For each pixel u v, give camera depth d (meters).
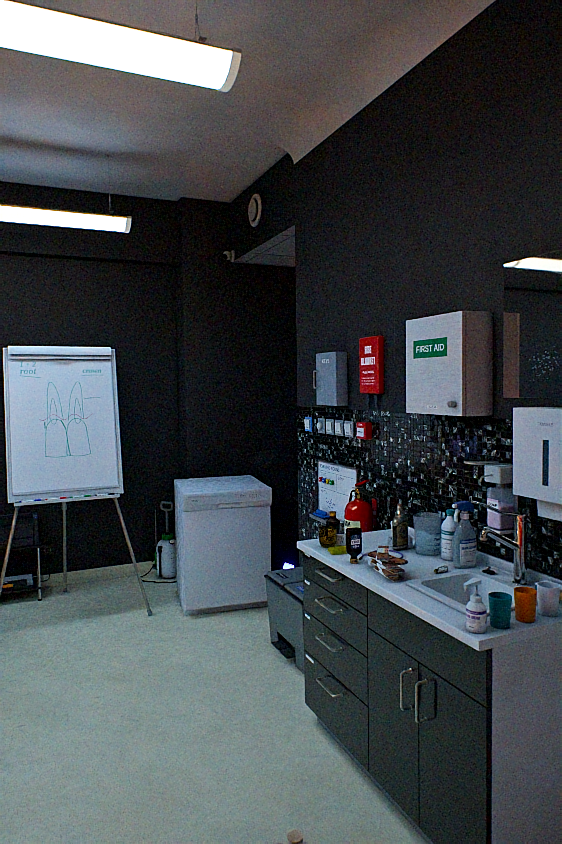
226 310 5.048
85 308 4.824
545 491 1.940
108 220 3.895
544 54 2.044
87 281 4.822
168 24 2.541
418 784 1.993
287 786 2.366
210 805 2.265
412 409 2.549
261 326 5.182
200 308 4.955
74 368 4.212
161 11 2.452
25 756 2.584
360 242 3.165
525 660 1.737
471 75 2.369
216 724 2.807
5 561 3.852
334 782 2.386
